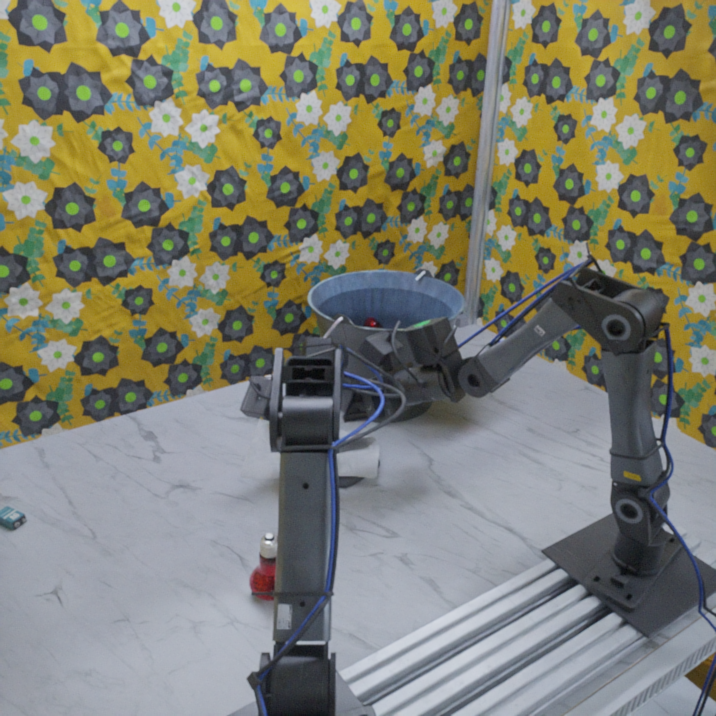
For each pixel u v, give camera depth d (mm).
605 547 1041
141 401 1445
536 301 1016
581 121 1441
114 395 1406
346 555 1081
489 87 1605
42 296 1249
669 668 909
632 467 927
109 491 1212
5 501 1183
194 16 1202
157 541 1102
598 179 1439
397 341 1201
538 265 1639
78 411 1376
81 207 1225
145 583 1022
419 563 1069
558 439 1383
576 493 1230
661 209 1334
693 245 1296
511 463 1308
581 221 1502
